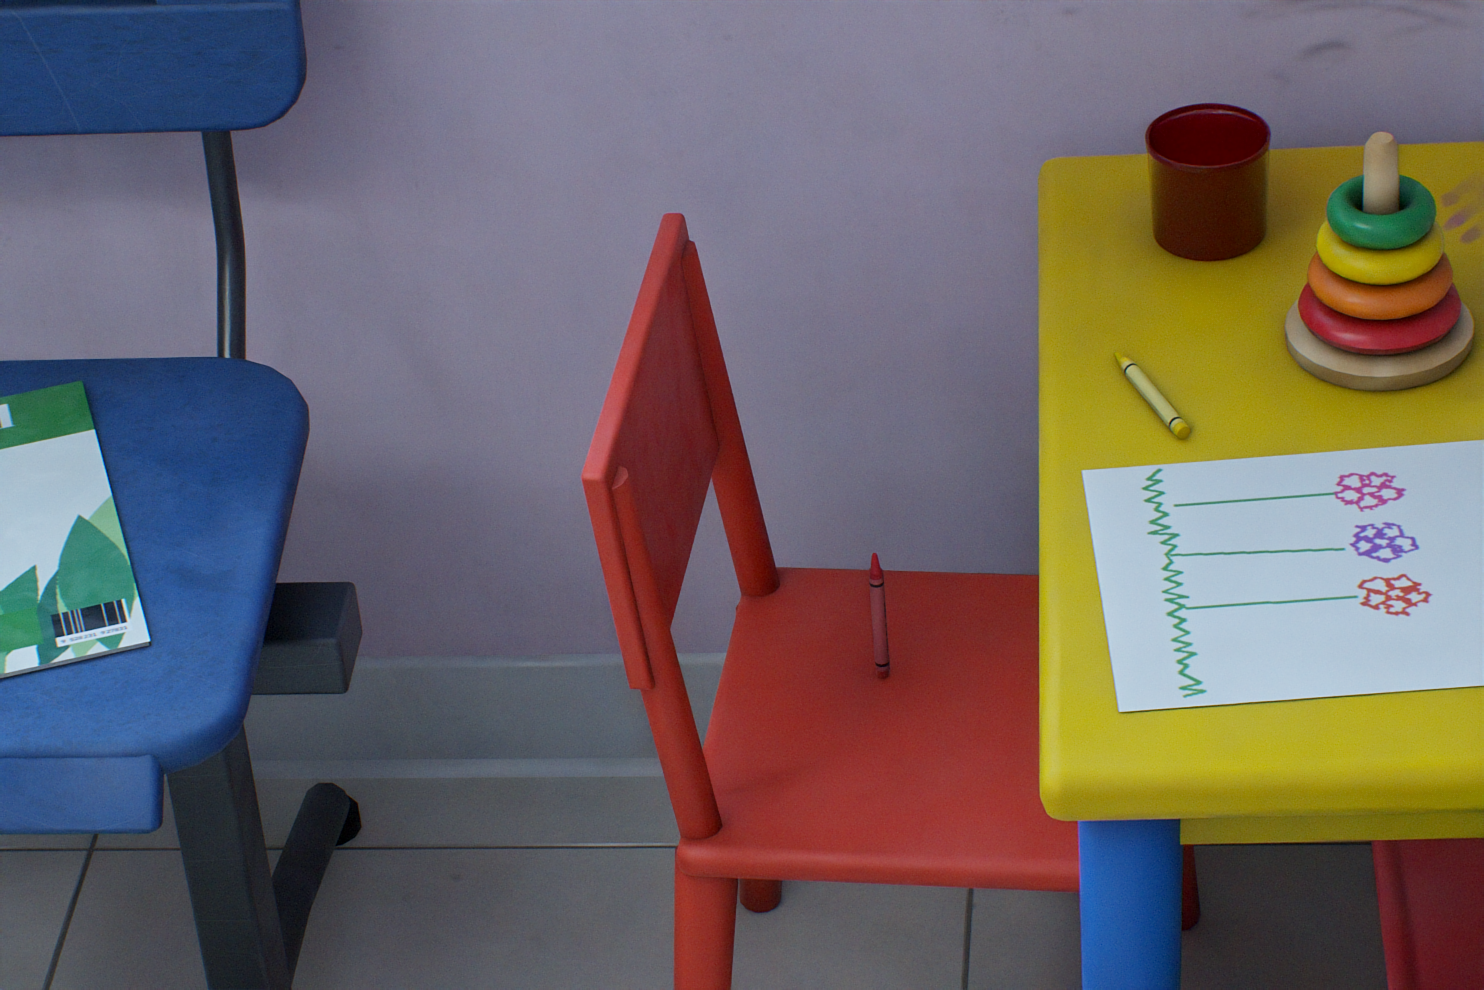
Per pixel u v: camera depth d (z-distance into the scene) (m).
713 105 2.608
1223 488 2.254
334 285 2.709
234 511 2.434
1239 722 2.092
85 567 2.394
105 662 2.325
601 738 2.892
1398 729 2.078
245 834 2.536
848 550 2.793
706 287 2.684
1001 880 2.377
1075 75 2.573
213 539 2.413
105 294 2.729
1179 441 2.294
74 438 2.503
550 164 2.643
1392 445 2.275
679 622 2.839
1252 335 2.372
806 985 2.710
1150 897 2.129
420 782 2.911
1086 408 2.327
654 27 2.580
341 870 2.841
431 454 2.778
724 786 2.448
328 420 2.770
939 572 2.603
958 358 2.698
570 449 2.766
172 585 2.379
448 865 2.836
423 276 2.699
